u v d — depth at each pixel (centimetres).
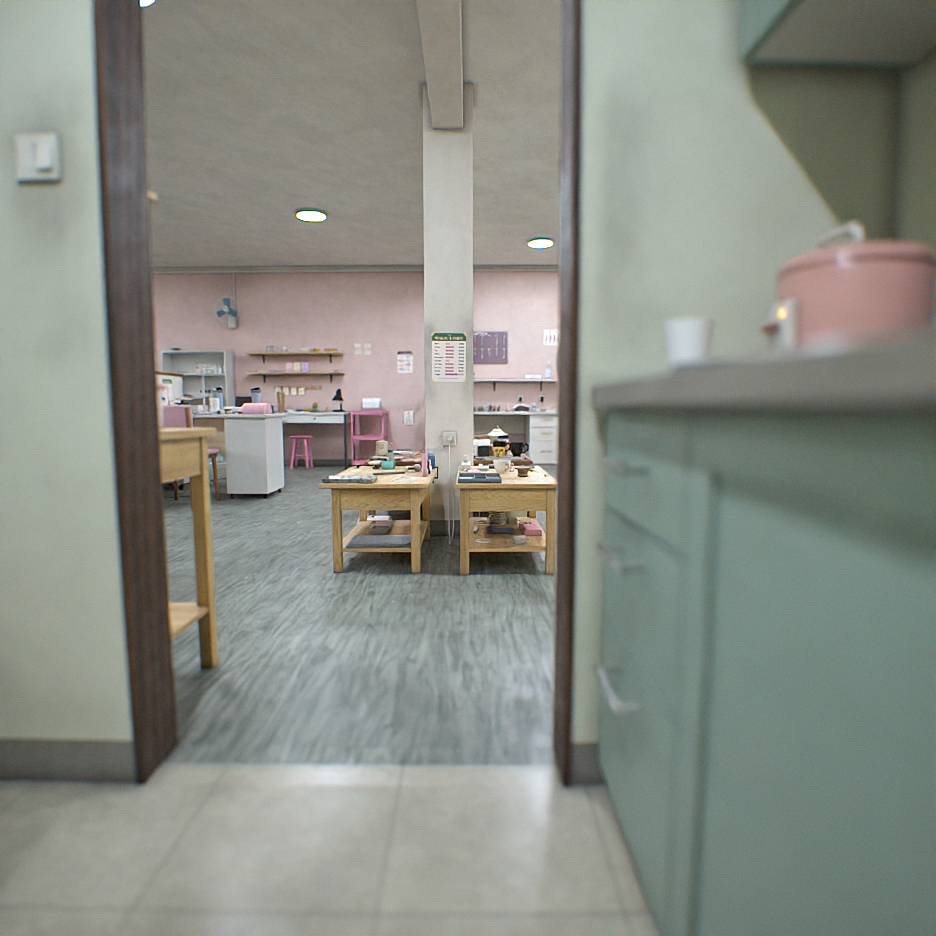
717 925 65.9
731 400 54.5
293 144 441.7
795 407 52.9
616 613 109.8
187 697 169.1
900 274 87.6
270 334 837.1
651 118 115.4
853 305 89.8
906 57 107.7
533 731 151.5
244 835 113.8
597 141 115.8
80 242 117.8
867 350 35.6
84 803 122.4
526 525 333.4
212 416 534.9
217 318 834.9
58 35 113.8
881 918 39.2
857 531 42.5
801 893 49.1
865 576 41.6
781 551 53.0
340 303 832.7
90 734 128.4
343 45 319.6
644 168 116.3
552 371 841.8
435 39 271.2
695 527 71.3
